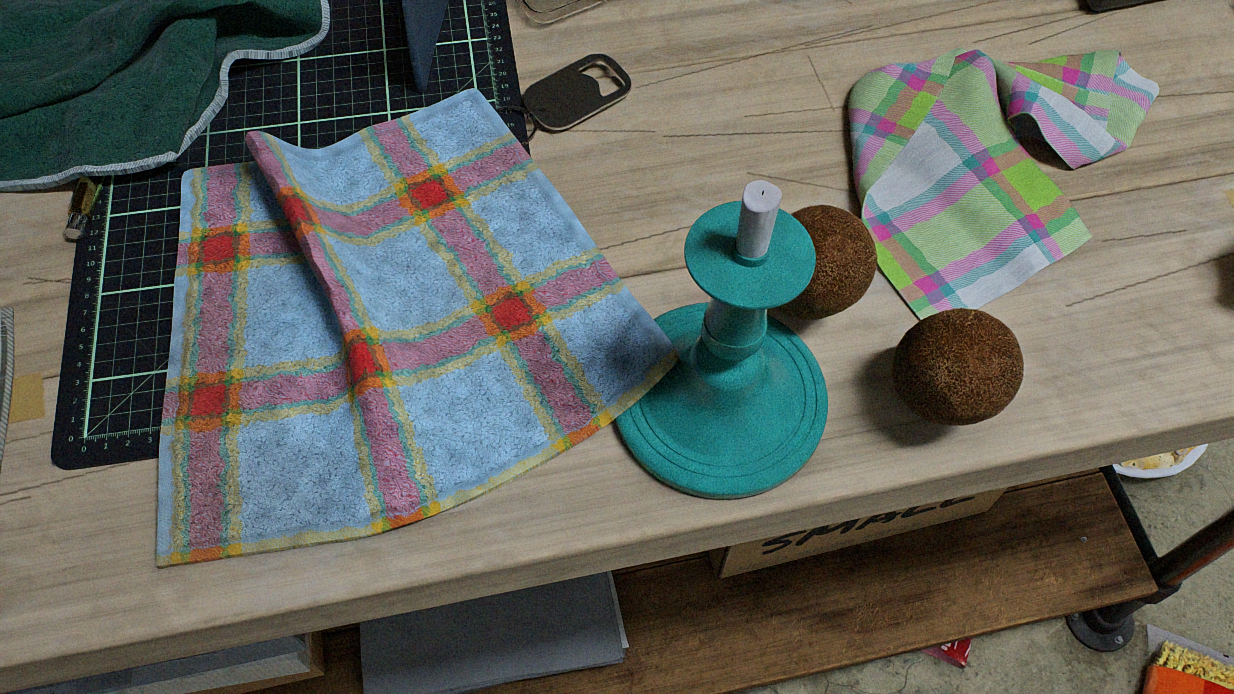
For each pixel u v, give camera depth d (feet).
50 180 1.760
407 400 1.534
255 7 1.955
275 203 1.757
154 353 1.617
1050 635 4.306
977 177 1.772
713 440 1.510
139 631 1.404
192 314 1.639
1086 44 2.019
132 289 1.678
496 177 1.787
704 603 3.695
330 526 1.471
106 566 1.450
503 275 1.688
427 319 1.641
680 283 1.712
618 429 1.554
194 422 1.543
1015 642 4.289
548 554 1.472
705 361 1.464
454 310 1.652
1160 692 4.083
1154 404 1.609
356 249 1.680
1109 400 1.612
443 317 1.645
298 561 1.459
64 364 1.605
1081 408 1.604
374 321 1.571
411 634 3.467
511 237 1.727
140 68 1.853
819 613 3.682
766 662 3.591
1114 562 3.793
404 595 1.477
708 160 1.849
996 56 1.997
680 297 1.698
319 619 1.488
